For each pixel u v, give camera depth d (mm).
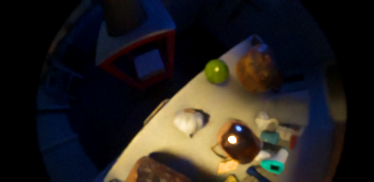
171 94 1068
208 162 226
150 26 229
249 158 151
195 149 215
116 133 931
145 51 954
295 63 399
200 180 225
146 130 189
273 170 139
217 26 856
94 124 829
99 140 852
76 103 682
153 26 232
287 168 190
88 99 776
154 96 1026
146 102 1009
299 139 210
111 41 195
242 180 267
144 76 711
